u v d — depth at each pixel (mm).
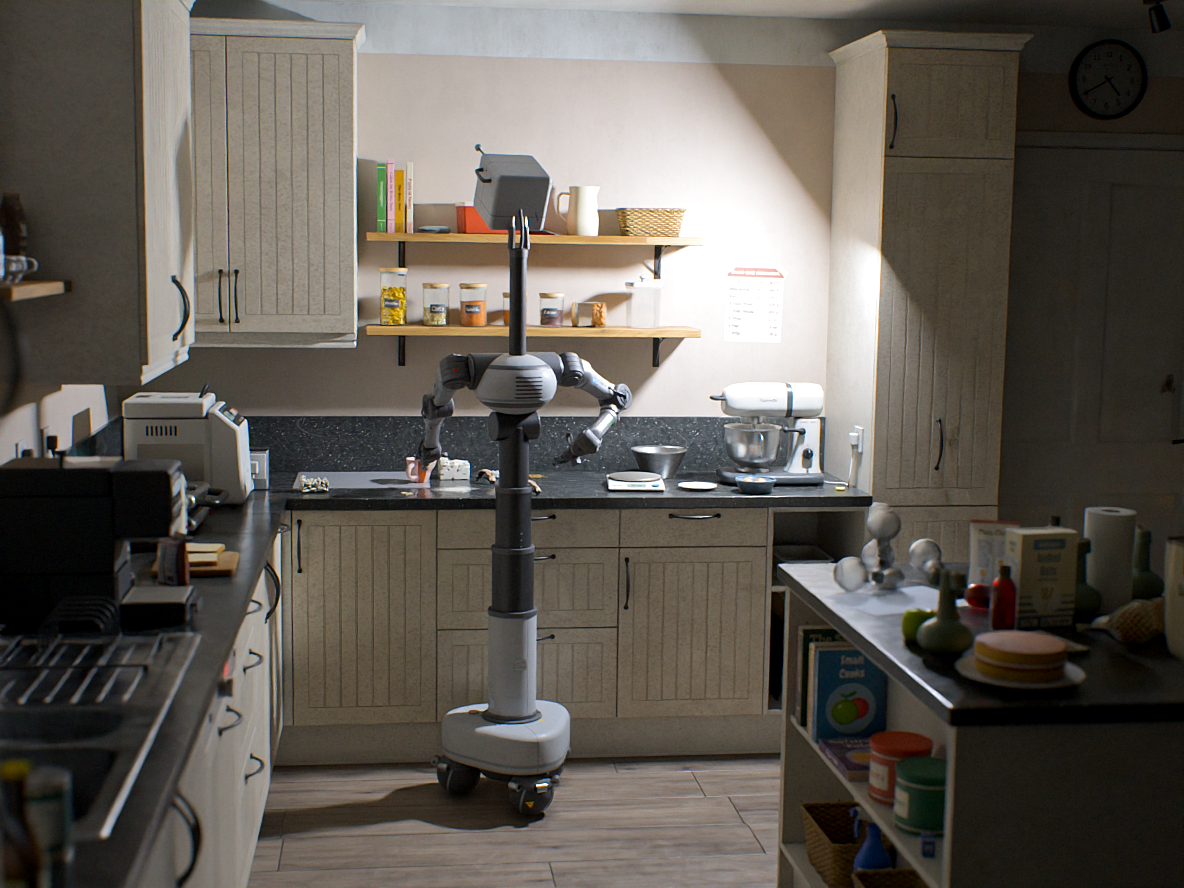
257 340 5259
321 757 5277
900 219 5221
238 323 5219
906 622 3333
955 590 3199
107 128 3730
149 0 3821
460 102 5585
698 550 5276
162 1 4056
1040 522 6061
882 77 5195
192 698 2847
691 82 5677
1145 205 5956
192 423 4822
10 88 3692
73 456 4708
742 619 5325
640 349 5774
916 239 5236
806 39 5710
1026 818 2926
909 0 5268
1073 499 6062
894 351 5275
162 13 4039
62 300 3766
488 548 5200
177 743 2592
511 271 4764
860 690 3890
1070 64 5842
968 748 2895
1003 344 5318
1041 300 5952
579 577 5237
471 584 5195
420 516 5146
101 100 3721
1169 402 6066
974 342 5305
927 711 3612
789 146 5749
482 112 5599
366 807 4884
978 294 5286
